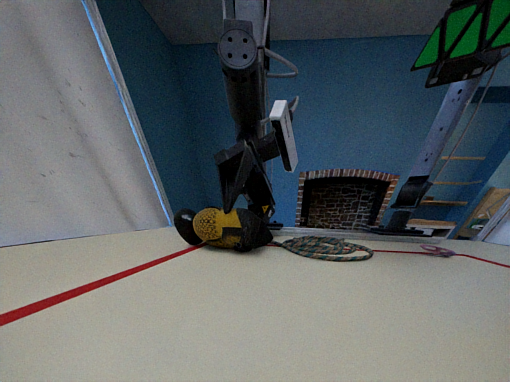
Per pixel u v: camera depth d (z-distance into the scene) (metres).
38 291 0.158
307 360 0.096
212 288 0.178
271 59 1.972
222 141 2.505
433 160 0.432
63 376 0.082
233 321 0.127
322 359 0.097
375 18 1.632
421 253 0.385
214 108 2.287
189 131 2.429
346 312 0.144
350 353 0.102
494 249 0.474
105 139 0.456
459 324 0.134
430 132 0.420
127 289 0.169
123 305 0.142
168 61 1.958
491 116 2.279
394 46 1.829
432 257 0.352
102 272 0.208
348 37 1.817
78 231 0.423
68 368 0.086
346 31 1.758
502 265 0.310
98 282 0.181
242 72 0.207
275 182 2.774
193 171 2.605
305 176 2.660
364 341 0.112
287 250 0.364
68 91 0.382
